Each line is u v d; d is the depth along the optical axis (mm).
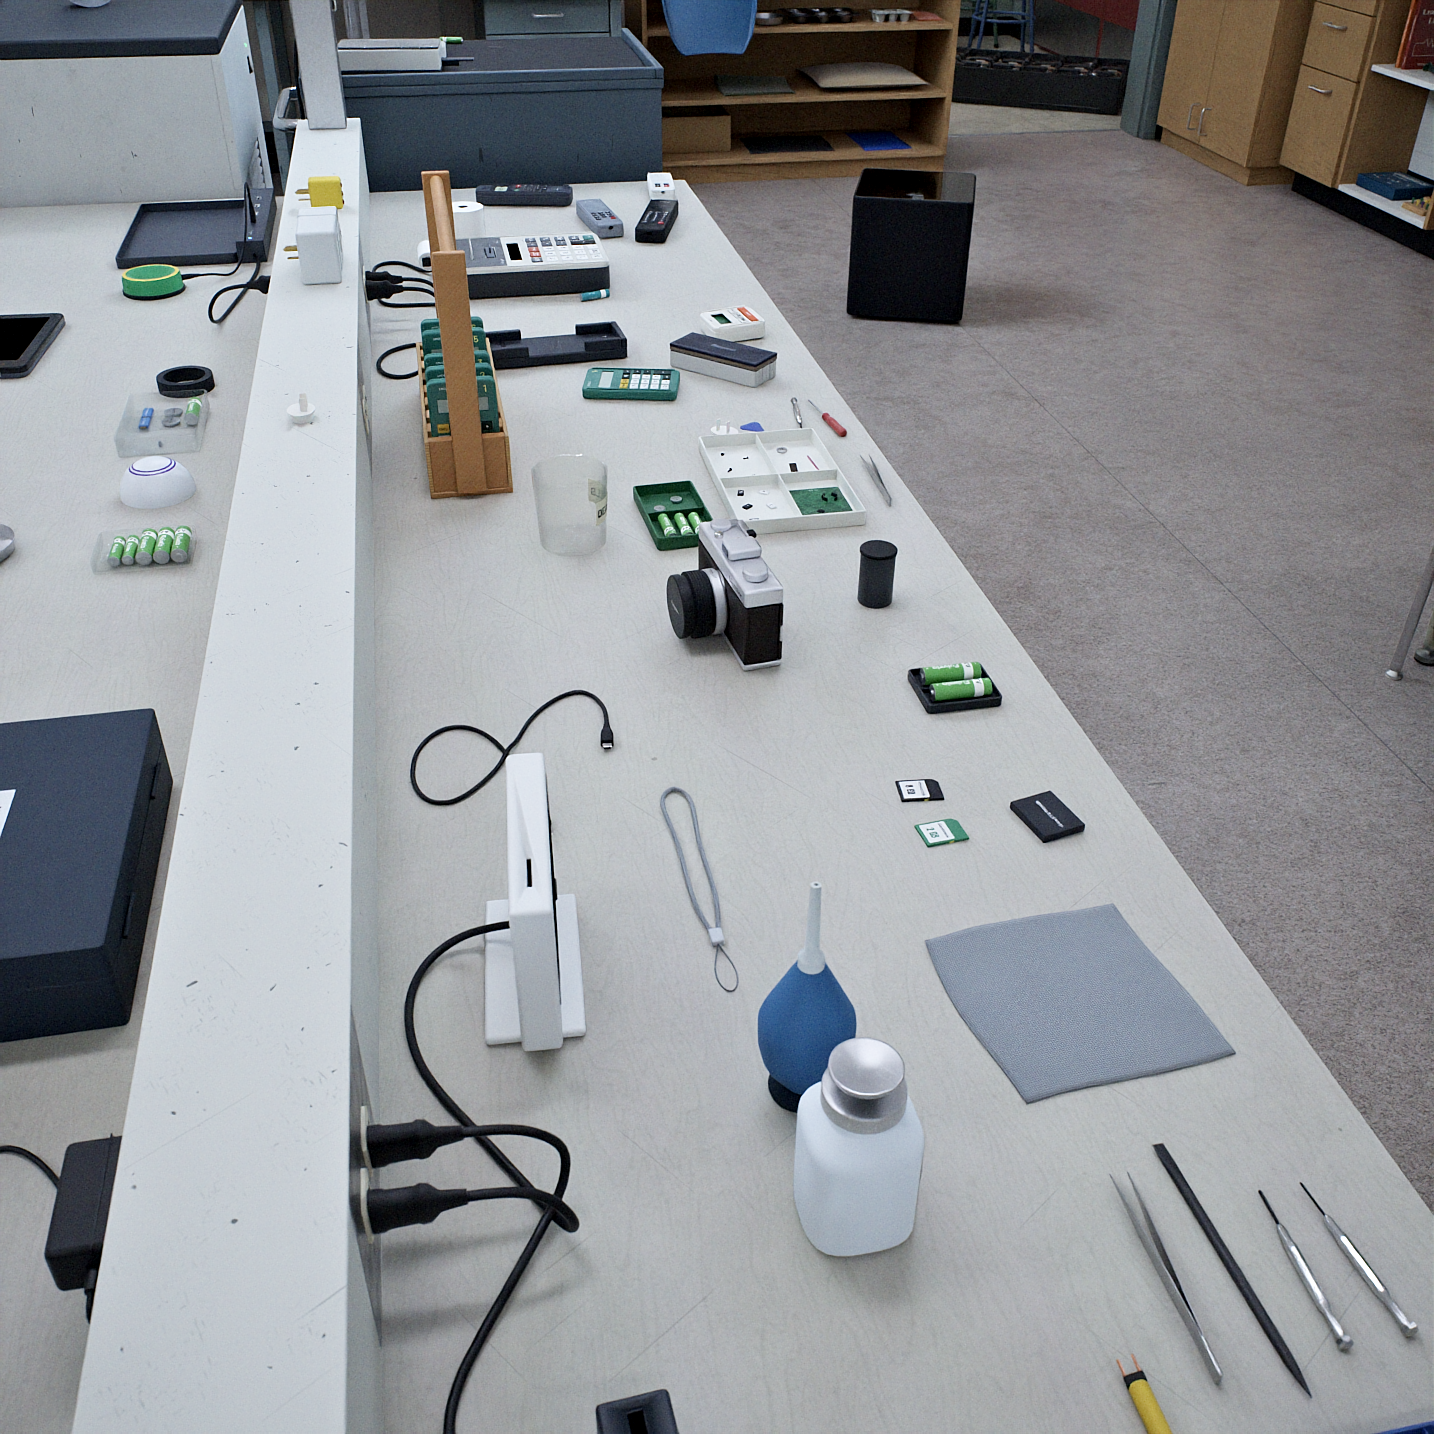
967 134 6172
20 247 2139
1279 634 2719
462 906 943
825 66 5541
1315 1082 827
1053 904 951
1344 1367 681
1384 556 2987
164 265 1990
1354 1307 708
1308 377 3834
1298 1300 711
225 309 1918
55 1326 691
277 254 1727
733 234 4887
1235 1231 743
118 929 852
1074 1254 731
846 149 5557
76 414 1617
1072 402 3669
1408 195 4898
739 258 2134
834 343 4010
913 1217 730
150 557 1317
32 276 2025
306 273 1622
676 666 1191
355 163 2100
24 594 1278
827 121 5812
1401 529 3092
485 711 1133
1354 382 3808
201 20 2415
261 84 5330
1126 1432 654
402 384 1703
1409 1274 723
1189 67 5761
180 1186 617
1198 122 5739
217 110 2350
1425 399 3714
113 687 1155
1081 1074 828
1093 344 4027
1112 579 2891
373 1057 798
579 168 2530
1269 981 1953
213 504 1432
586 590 1296
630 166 2547
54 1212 658
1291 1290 715
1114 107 6510
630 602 1279
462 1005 870
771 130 5786
